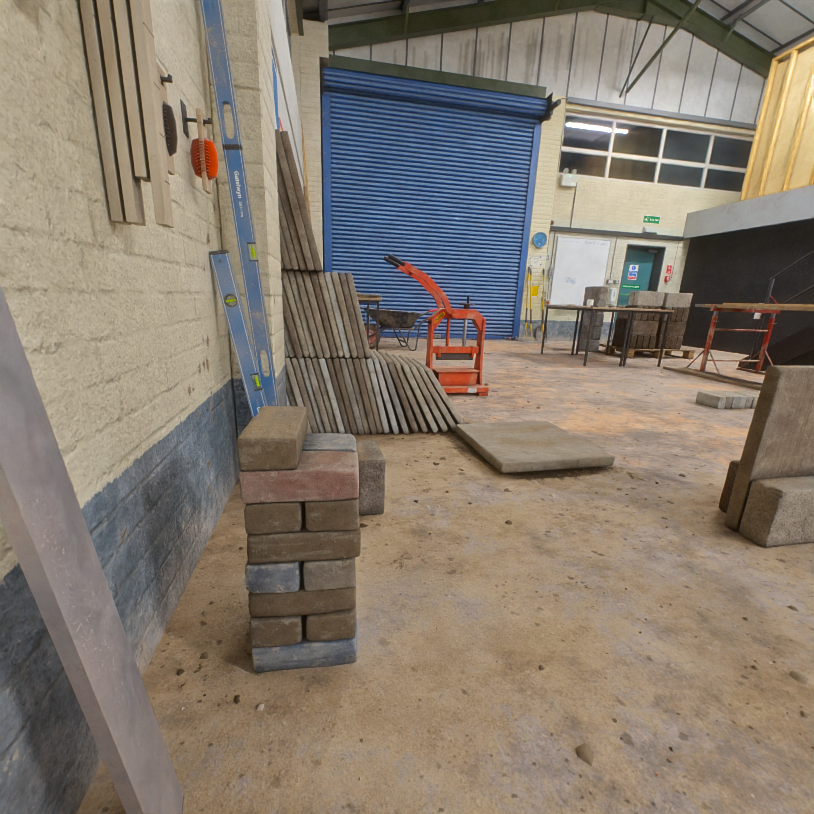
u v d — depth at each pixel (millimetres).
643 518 1537
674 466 2057
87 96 666
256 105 1397
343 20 6544
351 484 766
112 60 663
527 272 8112
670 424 2799
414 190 7361
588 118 7752
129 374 794
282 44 3416
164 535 950
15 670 499
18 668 504
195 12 1231
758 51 7758
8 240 497
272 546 774
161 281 953
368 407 2283
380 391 2375
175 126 892
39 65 555
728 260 7865
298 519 768
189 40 1173
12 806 492
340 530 789
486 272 7995
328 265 7399
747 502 1420
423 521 1454
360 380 2232
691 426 2772
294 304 2069
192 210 1179
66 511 452
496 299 8180
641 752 729
